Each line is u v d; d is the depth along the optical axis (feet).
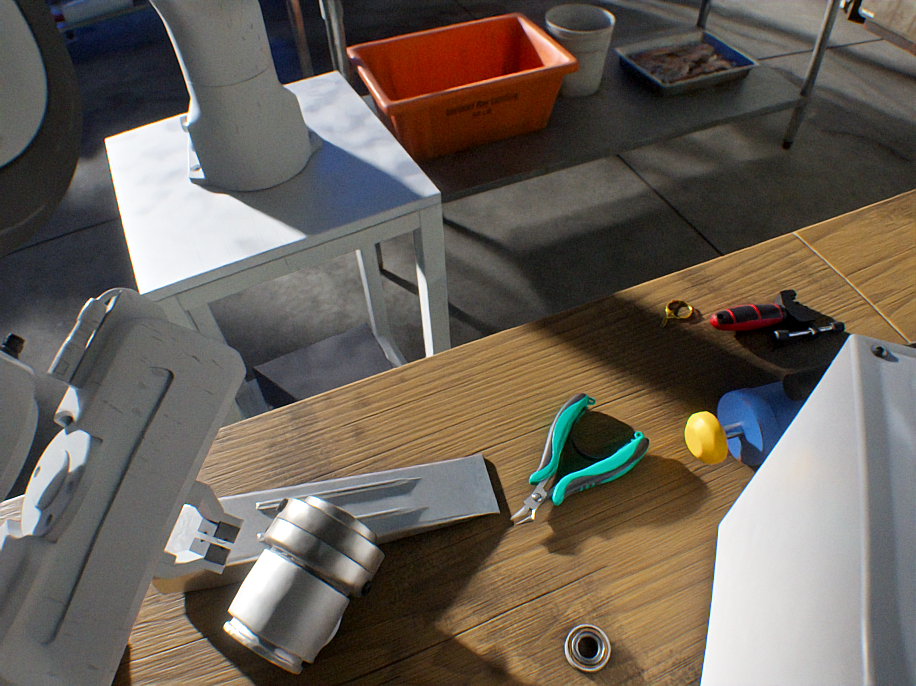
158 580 1.404
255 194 2.656
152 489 1.025
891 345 0.956
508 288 6.187
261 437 1.785
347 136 2.939
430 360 1.954
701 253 6.451
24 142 0.572
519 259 6.464
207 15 2.152
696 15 10.392
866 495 0.791
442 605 1.470
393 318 5.955
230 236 2.477
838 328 1.962
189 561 1.100
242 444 1.772
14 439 0.787
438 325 3.260
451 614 1.456
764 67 7.572
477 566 1.528
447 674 1.370
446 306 3.184
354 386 1.895
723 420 1.710
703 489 1.647
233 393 1.151
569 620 1.440
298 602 1.218
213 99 2.398
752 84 7.274
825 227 2.333
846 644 0.708
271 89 2.498
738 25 10.151
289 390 4.132
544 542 1.563
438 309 3.169
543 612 1.454
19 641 0.837
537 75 5.935
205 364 1.107
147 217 2.572
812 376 1.518
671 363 1.925
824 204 6.953
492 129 6.380
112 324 1.023
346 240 2.573
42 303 6.214
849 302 2.076
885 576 0.716
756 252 2.247
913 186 7.202
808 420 1.086
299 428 1.802
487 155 6.401
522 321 5.889
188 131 2.542
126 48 10.221
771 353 1.941
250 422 1.820
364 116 3.053
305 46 6.481
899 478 0.803
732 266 2.202
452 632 1.430
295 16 6.215
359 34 10.083
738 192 7.112
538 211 6.979
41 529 0.888
